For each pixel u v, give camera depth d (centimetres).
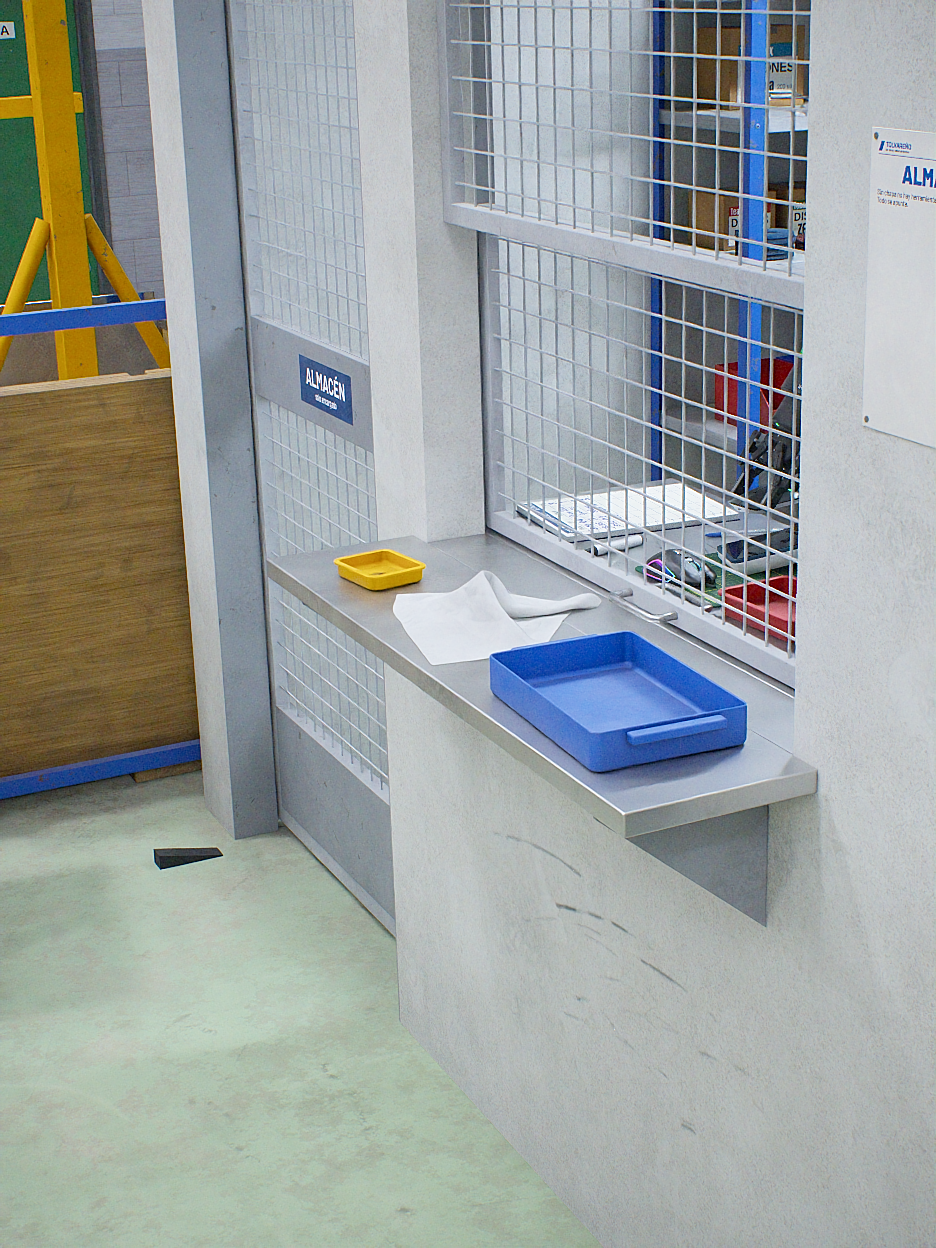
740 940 244.1
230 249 398.7
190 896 410.2
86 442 433.7
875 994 219.3
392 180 301.3
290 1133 326.5
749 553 289.4
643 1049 272.9
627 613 275.7
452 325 303.7
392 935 391.4
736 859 233.0
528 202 436.4
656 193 446.2
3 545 434.6
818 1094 233.5
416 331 302.5
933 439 193.9
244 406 409.2
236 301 402.3
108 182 916.0
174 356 417.9
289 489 430.3
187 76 385.5
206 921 399.3
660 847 227.6
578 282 447.2
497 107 427.0
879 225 196.1
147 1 394.9
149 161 921.7
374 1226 301.9
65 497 436.5
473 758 309.6
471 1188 310.5
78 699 457.4
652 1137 274.9
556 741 230.2
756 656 251.2
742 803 218.6
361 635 274.1
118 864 425.8
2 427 424.0
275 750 435.2
